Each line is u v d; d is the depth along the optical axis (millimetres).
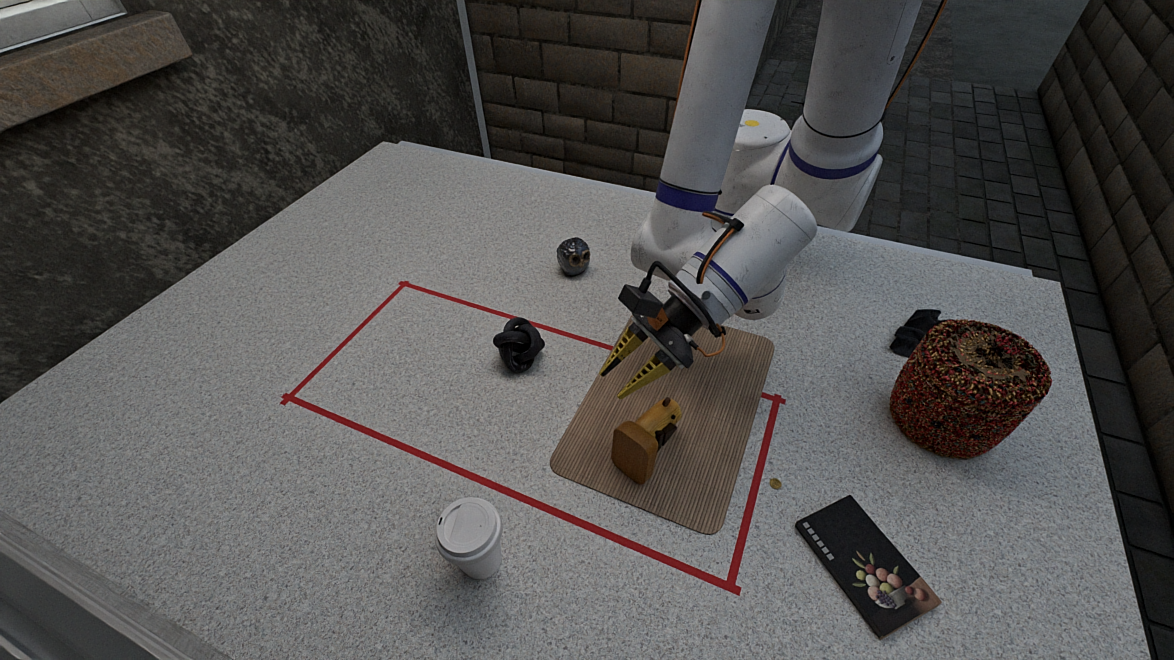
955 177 2826
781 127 1081
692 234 828
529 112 2687
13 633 179
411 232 1375
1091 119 2687
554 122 2668
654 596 749
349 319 1157
